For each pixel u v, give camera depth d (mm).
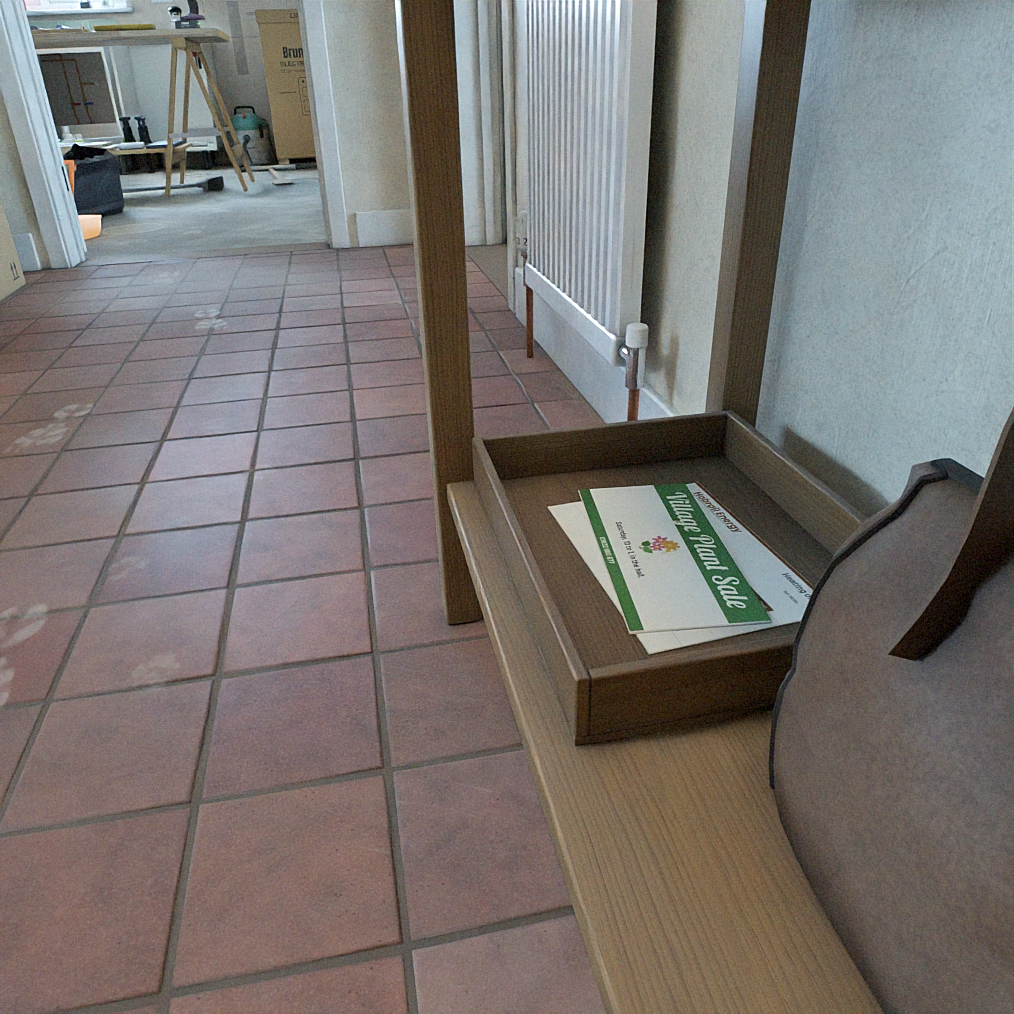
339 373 1554
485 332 1787
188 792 637
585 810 408
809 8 612
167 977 504
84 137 5751
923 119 538
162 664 780
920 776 276
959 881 260
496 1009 481
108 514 1061
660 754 441
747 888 366
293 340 1765
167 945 523
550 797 416
